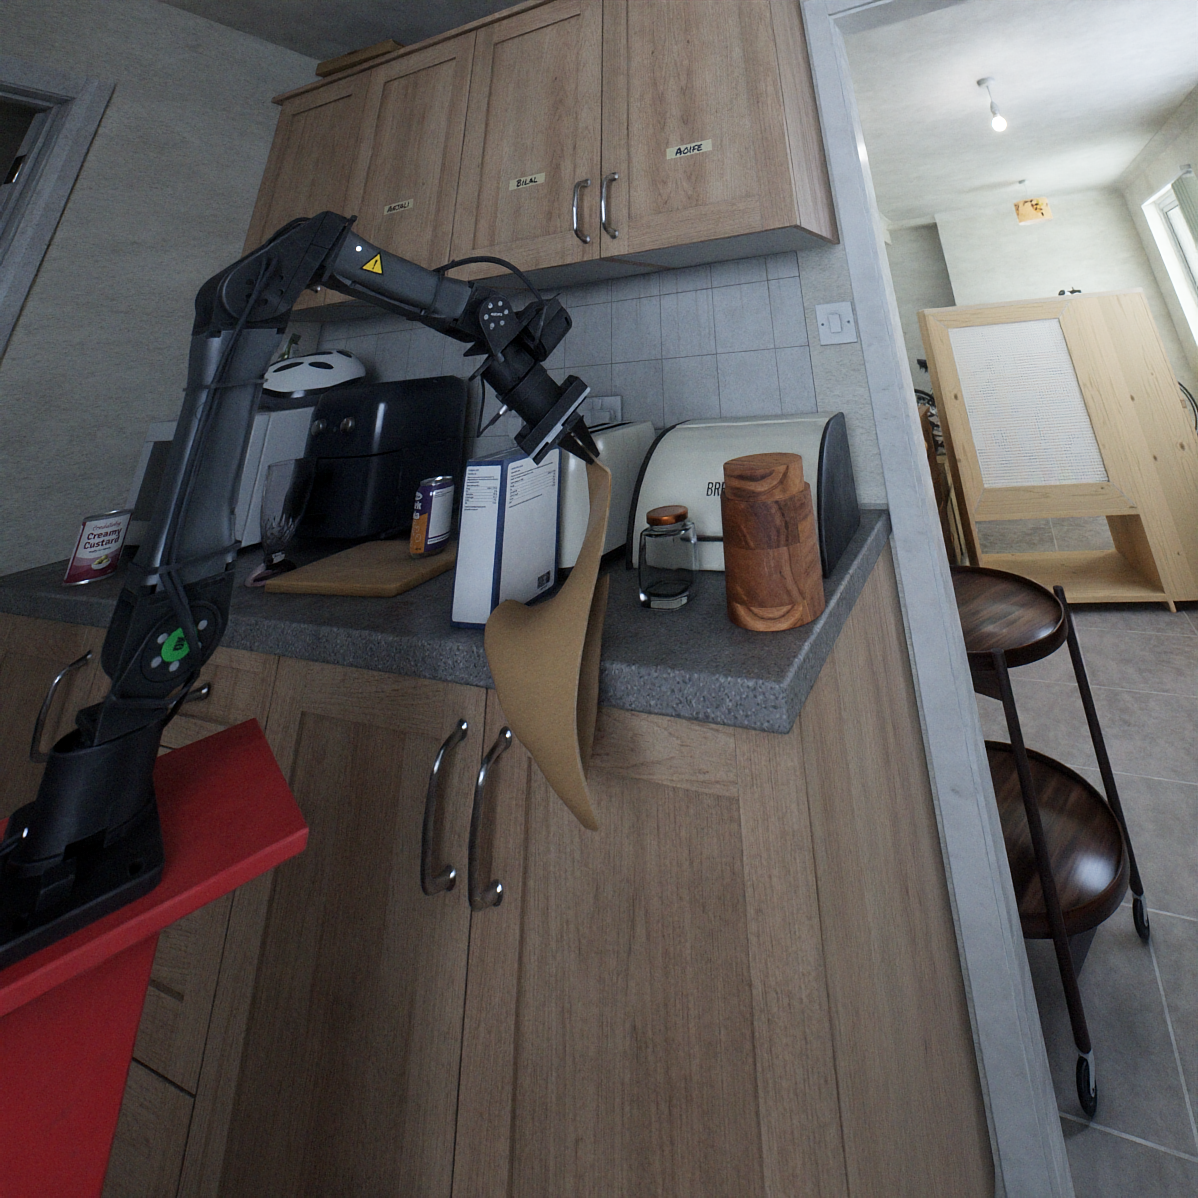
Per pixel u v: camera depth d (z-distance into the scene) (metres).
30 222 1.376
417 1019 0.625
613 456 1.012
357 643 0.773
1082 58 2.762
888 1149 0.543
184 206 1.661
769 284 1.333
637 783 0.626
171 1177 0.669
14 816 0.420
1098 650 2.180
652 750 0.625
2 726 1.063
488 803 0.672
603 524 0.692
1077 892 1.091
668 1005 0.552
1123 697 1.906
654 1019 0.552
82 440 1.372
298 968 0.701
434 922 0.651
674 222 1.143
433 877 0.668
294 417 1.343
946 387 2.886
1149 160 4.651
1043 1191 0.745
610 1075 0.551
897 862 0.731
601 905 0.601
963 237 6.239
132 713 0.406
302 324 1.864
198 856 0.380
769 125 1.132
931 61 2.635
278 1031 0.685
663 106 1.268
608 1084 0.549
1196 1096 0.939
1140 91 3.272
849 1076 0.515
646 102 1.292
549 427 0.713
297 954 0.707
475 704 0.719
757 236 1.110
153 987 0.761
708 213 1.119
